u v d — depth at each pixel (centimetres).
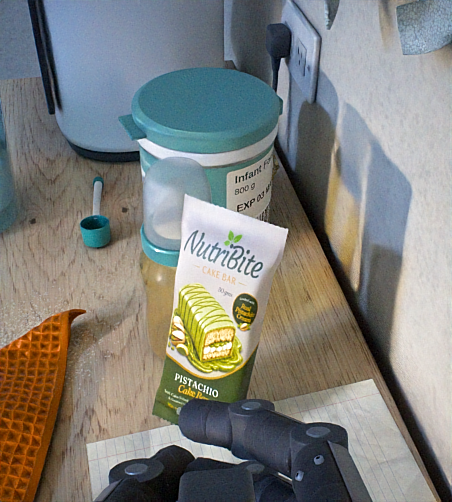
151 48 68.4
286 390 53.2
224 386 45.8
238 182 56.6
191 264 43.8
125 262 64.5
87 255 65.2
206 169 54.7
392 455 48.7
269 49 70.1
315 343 57.0
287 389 53.2
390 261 53.2
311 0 63.9
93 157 77.7
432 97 42.6
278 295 61.5
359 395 52.8
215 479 12.3
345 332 58.1
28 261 64.3
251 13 89.5
